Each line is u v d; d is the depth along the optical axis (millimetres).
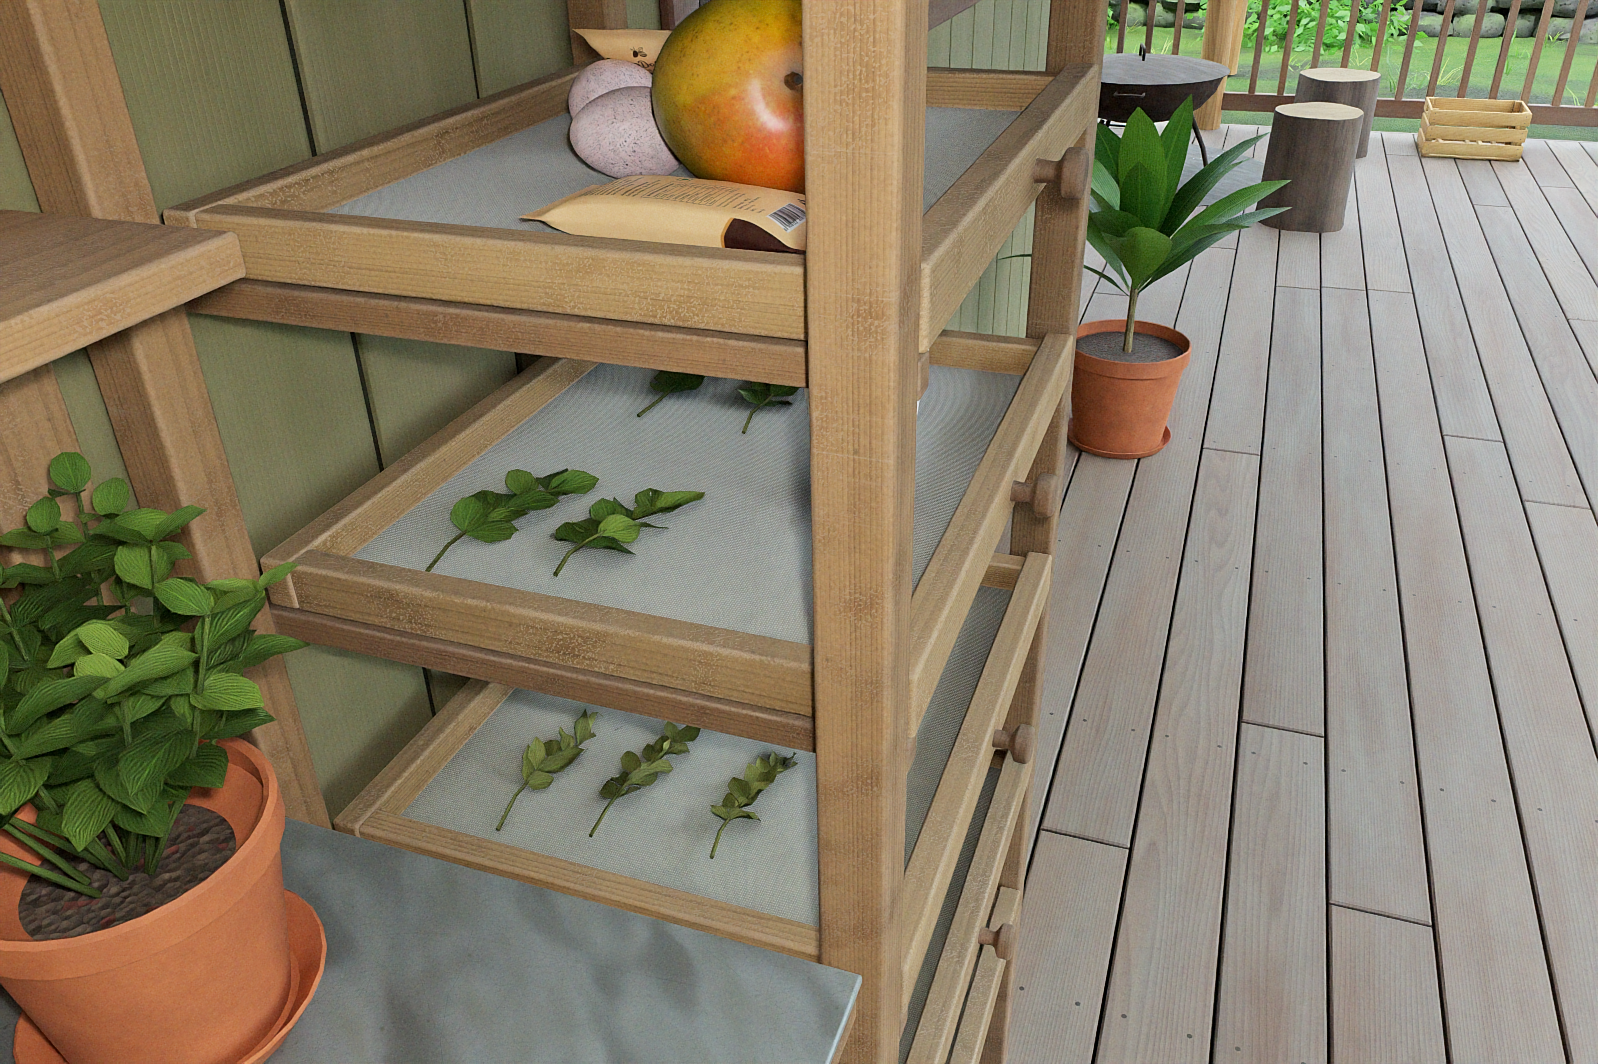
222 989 556
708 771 961
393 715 1003
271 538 839
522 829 910
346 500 839
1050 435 1112
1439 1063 1568
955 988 1004
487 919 664
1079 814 1973
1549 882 1826
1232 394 3373
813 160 481
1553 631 2377
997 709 967
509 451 960
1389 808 1968
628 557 817
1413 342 3667
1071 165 727
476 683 1022
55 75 592
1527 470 2950
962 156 838
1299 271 4251
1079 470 3004
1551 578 2539
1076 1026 1629
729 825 909
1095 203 2941
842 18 451
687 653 687
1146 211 2784
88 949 498
